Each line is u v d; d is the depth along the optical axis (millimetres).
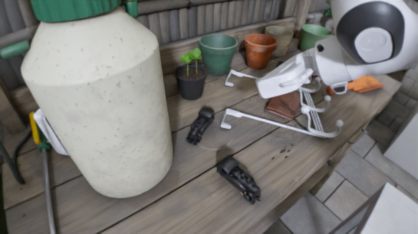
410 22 235
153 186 390
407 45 259
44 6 190
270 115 565
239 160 451
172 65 691
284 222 1174
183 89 573
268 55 707
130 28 249
